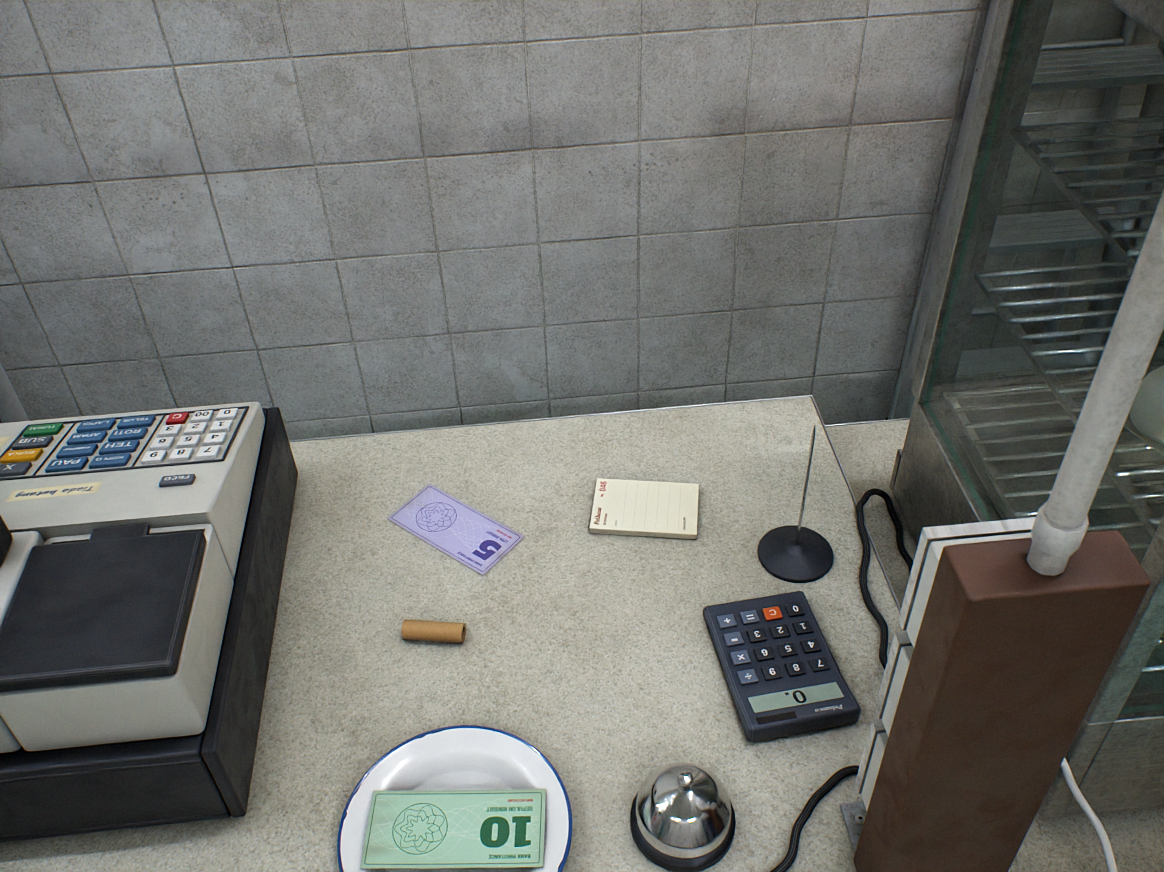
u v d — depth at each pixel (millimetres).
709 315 2244
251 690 900
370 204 1998
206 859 838
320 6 1753
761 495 1121
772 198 2072
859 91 1942
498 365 2279
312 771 893
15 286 2042
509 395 2336
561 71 1864
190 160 1907
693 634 987
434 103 1880
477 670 964
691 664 962
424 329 2198
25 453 967
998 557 572
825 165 2036
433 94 1869
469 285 2138
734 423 1209
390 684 956
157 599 787
